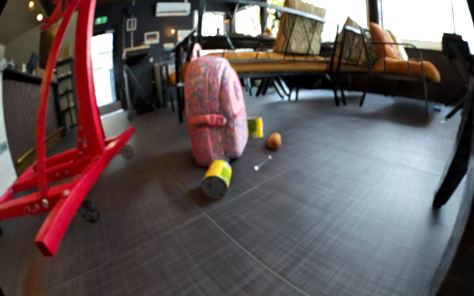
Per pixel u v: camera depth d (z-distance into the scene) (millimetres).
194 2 3947
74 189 309
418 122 1322
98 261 261
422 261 303
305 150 863
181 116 1469
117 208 456
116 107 3413
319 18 1389
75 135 1640
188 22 4063
